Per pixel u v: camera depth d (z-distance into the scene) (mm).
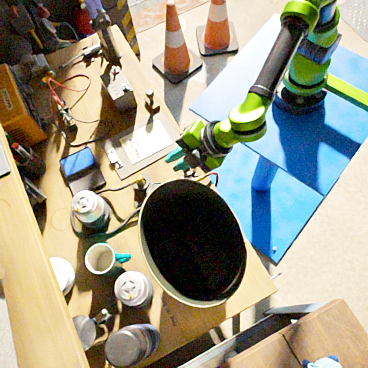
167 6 1741
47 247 975
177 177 1024
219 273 812
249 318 1586
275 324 1368
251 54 1148
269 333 1358
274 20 1195
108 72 1080
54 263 918
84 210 879
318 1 543
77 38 1616
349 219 1719
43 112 1147
